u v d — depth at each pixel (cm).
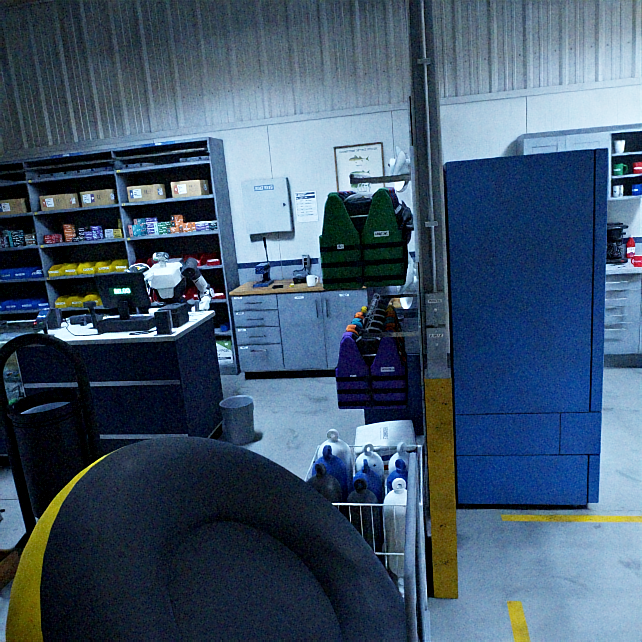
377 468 263.0
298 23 520.5
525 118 505.1
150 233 567.1
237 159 559.4
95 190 555.8
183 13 535.6
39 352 372.4
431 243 201.5
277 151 550.7
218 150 544.0
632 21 472.9
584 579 240.6
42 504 287.6
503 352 276.7
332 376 540.2
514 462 289.1
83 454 295.9
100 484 146.0
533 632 215.0
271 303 526.3
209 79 546.7
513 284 268.2
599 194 252.3
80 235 582.2
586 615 220.6
